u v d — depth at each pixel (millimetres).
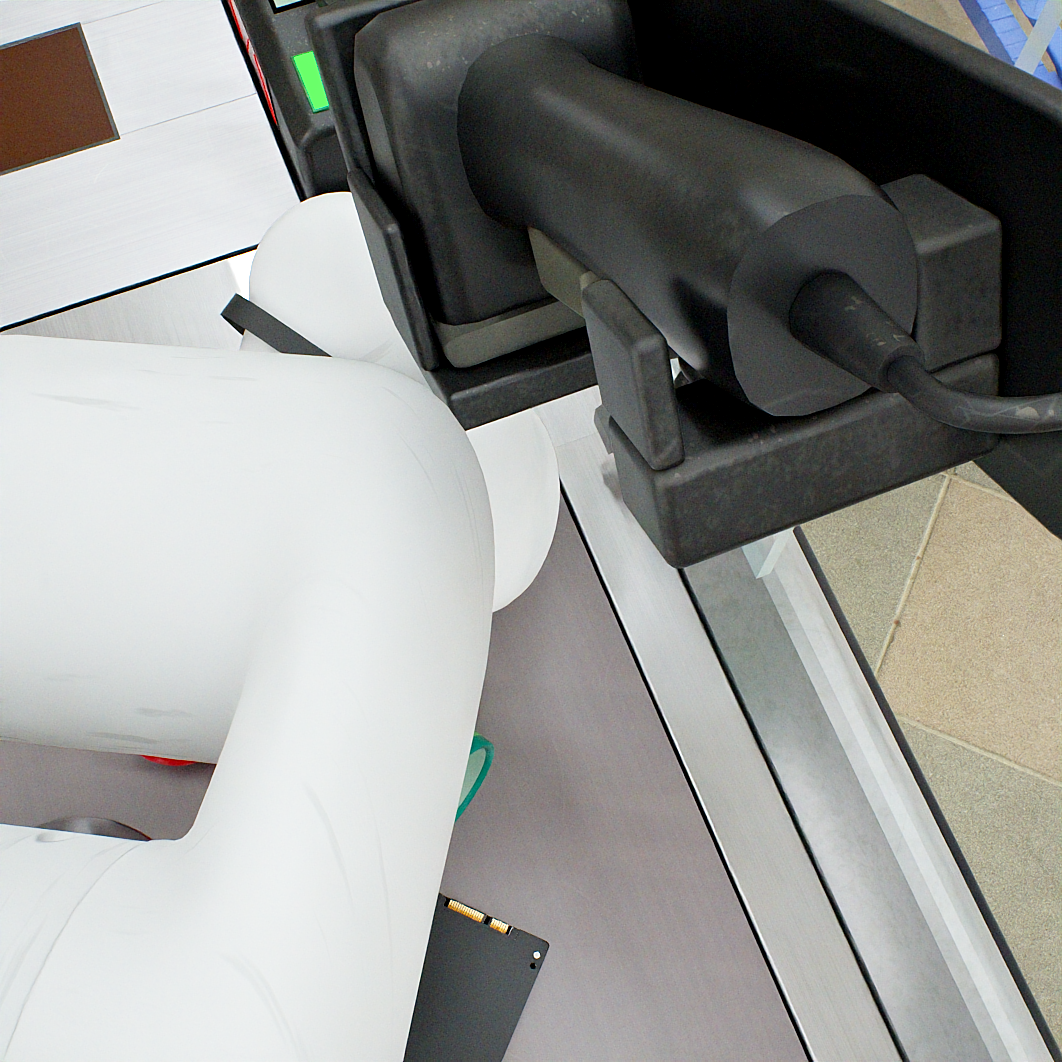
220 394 256
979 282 222
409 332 361
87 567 246
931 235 217
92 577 246
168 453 248
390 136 331
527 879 731
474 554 266
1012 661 1719
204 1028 175
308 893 193
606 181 243
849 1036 706
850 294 202
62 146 893
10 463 250
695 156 222
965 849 1636
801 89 271
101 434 251
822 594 792
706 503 228
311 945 190
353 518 235
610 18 327
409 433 258
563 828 741
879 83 241
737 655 764
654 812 744
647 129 242
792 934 724
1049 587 1753
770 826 743
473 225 342
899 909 692
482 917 720
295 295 520
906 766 753
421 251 349
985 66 211
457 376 361
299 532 235
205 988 178
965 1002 663
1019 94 203
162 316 849
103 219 873
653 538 238
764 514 233
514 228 346
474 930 715
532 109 287
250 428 249
